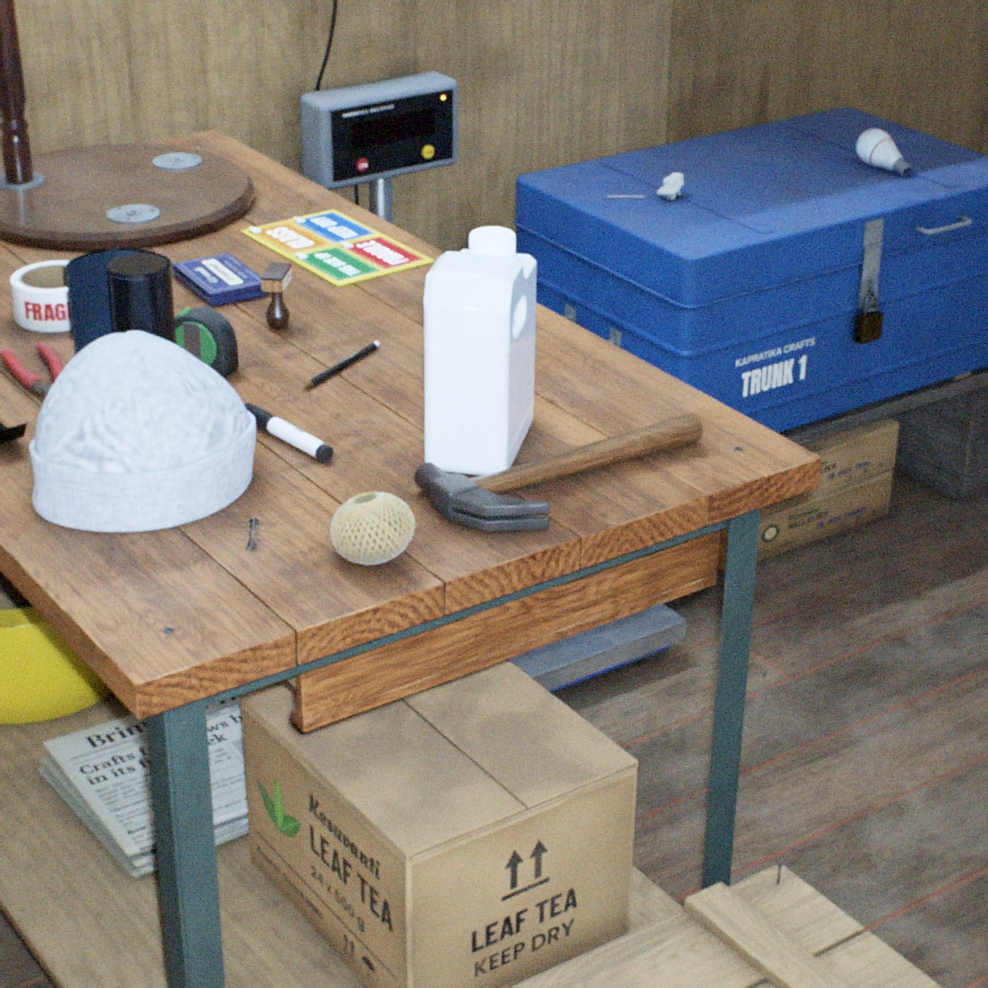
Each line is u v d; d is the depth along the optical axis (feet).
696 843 8.977
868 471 11.541
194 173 8.833
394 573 5.845
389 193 10.339
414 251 8.167
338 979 7.295
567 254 10.674
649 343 10.268
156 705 5.371
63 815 8.154
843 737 9.731
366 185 10.565
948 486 11.993
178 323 7.024
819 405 10.788
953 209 10.785
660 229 10.176
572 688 10.097
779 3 11.731
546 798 6.982
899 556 11.339
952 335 11.207
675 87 11.524
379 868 6.895
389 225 8.468
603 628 10.130
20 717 8.716
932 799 9.284
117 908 7.636
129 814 8.003
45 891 7.720
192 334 7.000
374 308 7.646
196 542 6.003
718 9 11.480
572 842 7.147
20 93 8.501
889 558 11.318
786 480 6.491
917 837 9.026
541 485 6.351
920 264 10.815
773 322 10.329
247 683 5.717
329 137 9.908
